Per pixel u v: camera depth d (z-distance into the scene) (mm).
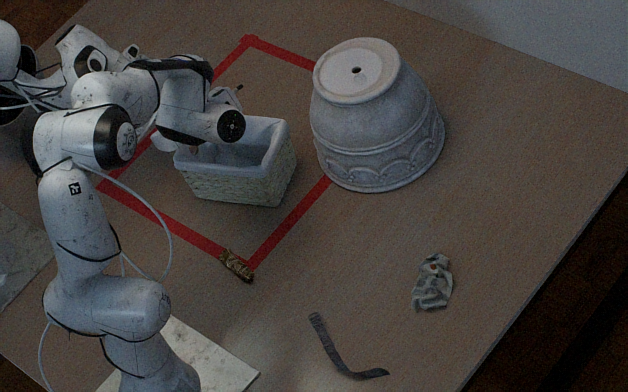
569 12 2586
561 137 2631
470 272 2472
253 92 2980
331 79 2578
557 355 3095
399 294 2486
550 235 2476
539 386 2803
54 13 4599
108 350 2295
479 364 2346
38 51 3319
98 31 3301
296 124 2871
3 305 2745
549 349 3113
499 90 2768
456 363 2346
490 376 3110
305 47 3033
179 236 2746
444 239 2543
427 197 2626
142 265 2721
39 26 4573
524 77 2772
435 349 2379
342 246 2604
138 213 2826
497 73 2803
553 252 2448
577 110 2668
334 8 3098
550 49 2738
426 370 2354
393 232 2591
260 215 2721
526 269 2440
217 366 2482
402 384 2349
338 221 2650
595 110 2654
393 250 2561
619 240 3265
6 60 2456
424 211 2604
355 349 2429
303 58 3009
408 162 2621
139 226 2799
